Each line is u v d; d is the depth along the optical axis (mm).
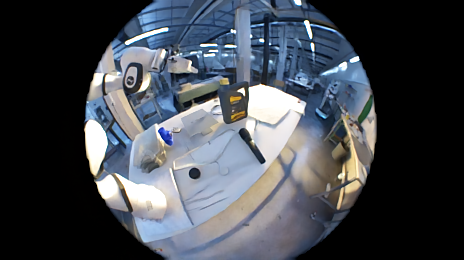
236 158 391
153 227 97
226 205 236
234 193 272
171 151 418
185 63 200
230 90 437
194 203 235
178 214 180
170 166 349
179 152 416
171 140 440
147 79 212
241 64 2277
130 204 66
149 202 136
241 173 334
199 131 509
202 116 629
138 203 95
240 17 1182
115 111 678
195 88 1538
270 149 414
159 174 295
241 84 451
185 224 155
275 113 654
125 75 108
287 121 579
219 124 580
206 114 646
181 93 1393
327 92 1345
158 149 337
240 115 584
